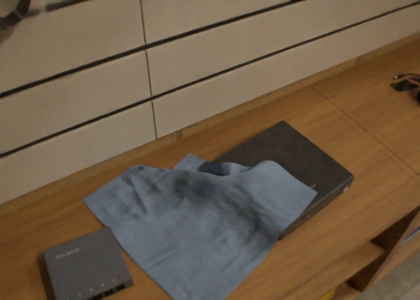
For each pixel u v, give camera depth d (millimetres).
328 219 665
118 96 625
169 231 651
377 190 706
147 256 619
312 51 816
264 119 838
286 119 838
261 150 722
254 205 642
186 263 611
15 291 577
